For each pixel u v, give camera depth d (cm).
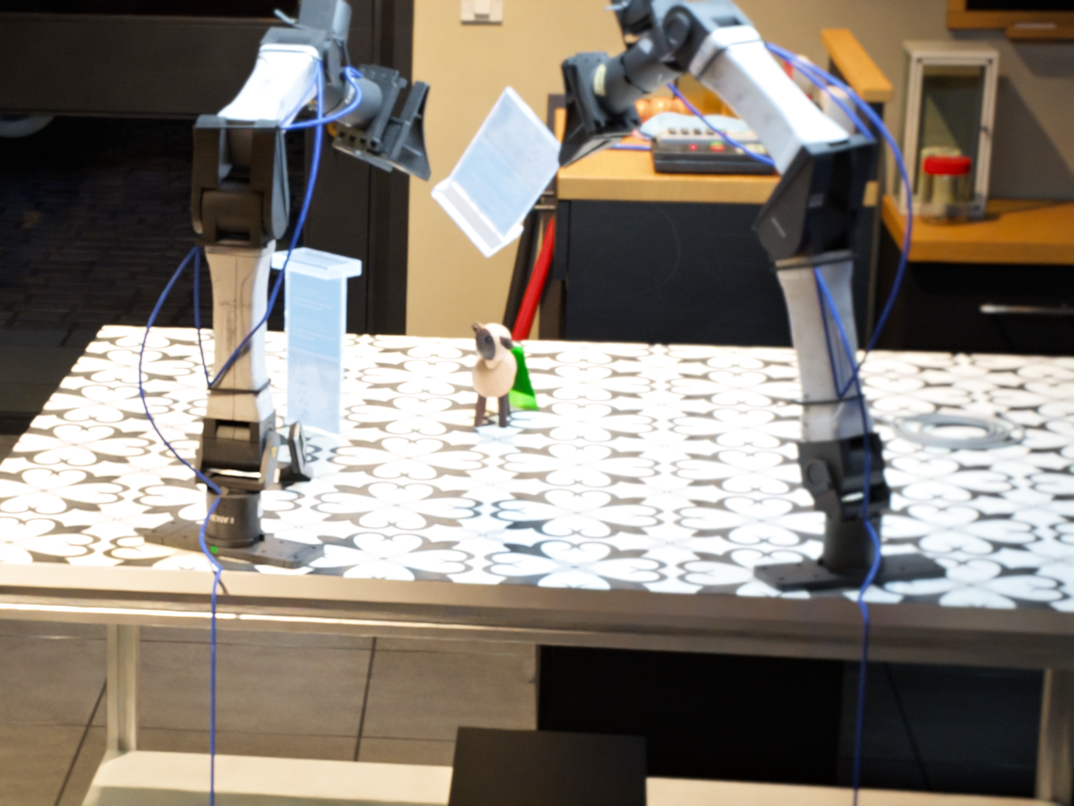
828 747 467.8
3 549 324.6
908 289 534.9
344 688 536.0
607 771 391.7
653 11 324.7
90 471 355.0
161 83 576.1
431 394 392.5
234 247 314.4
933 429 377.6
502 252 579.6
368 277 583.2
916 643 313.5
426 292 583.2
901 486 352.3
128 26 573.6
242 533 322.1
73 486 348.7
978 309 534.9
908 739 515.1
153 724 517.5
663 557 324.2
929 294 534.9
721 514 340.3
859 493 316.4
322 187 579.0
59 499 343.4
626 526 335.3
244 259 315.1
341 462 359.9
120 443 367.3
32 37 575.8
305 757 503.0
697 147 450.2
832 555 315.9
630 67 328.1
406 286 581.5
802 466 316.9
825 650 313.8
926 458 364.3
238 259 315.3
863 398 315.4
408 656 553.1
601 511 340.9
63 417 379.2
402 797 424.5
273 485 349.9
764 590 313.5
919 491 350.3
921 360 413.3
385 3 567.2
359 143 344.1
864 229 444.7
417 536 330.8
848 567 315.2
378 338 423.4
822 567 318.0
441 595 315.9
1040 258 528.9
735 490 349.9
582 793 384.1
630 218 447.3
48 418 378.6
